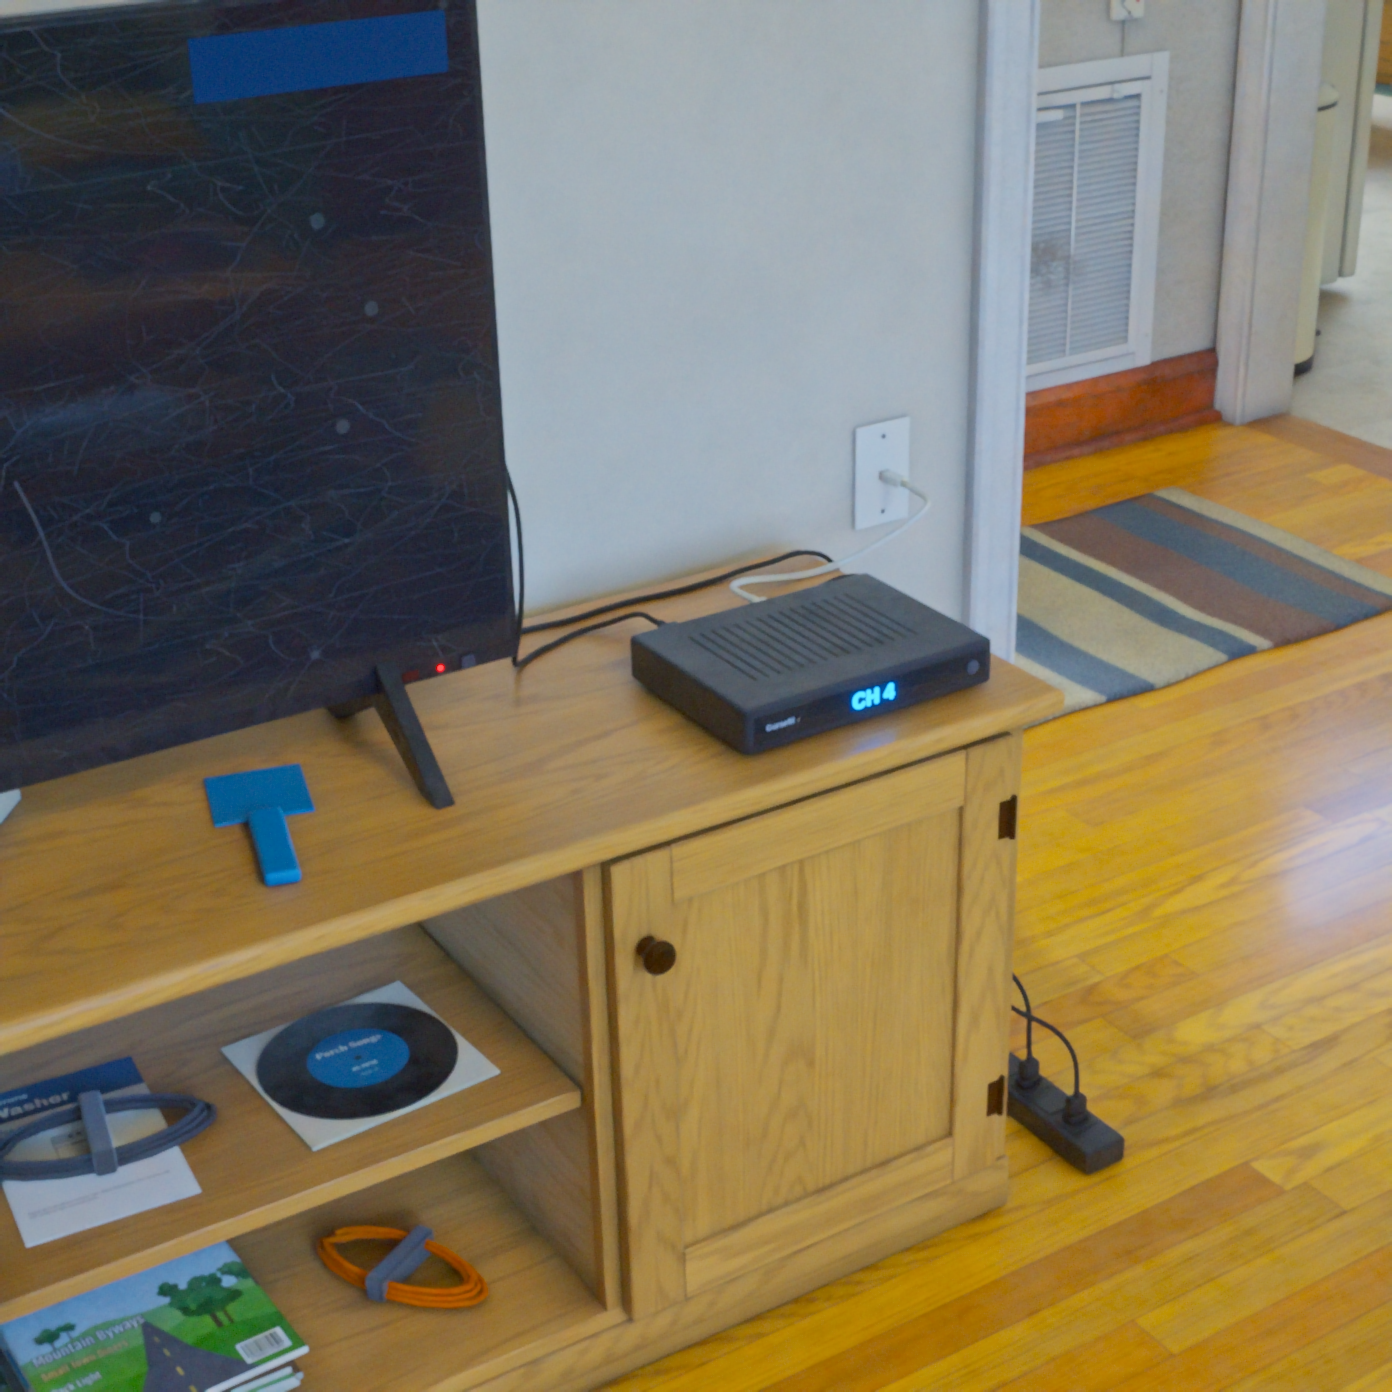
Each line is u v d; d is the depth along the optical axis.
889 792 1.895
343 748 1.874
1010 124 2.251
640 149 2.049
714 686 1.858
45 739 1.680
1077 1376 1.990
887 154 2.200
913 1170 2.091
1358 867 2.793
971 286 2.316
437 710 1.937
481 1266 2.027
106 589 1.663
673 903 1.819
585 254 2.058
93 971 1.566
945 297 2.304
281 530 1.723
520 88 1.963
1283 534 3.794
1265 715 3.189
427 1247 2.026
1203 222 4.208
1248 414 4.346
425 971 2.059
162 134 1.562
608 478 2.161
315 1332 1.952
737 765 1.829
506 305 2.033
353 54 1.615
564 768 1.831
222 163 1.593
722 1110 1.935
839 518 2.334
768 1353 2.027
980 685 1.956
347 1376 1.901
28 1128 1.822
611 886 1.771
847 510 2.336
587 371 2.105
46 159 1.525
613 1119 1.887
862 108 2.164
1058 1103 2.308
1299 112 4.128
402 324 1.715
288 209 1.632
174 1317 1.912
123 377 1.611
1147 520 3.870
